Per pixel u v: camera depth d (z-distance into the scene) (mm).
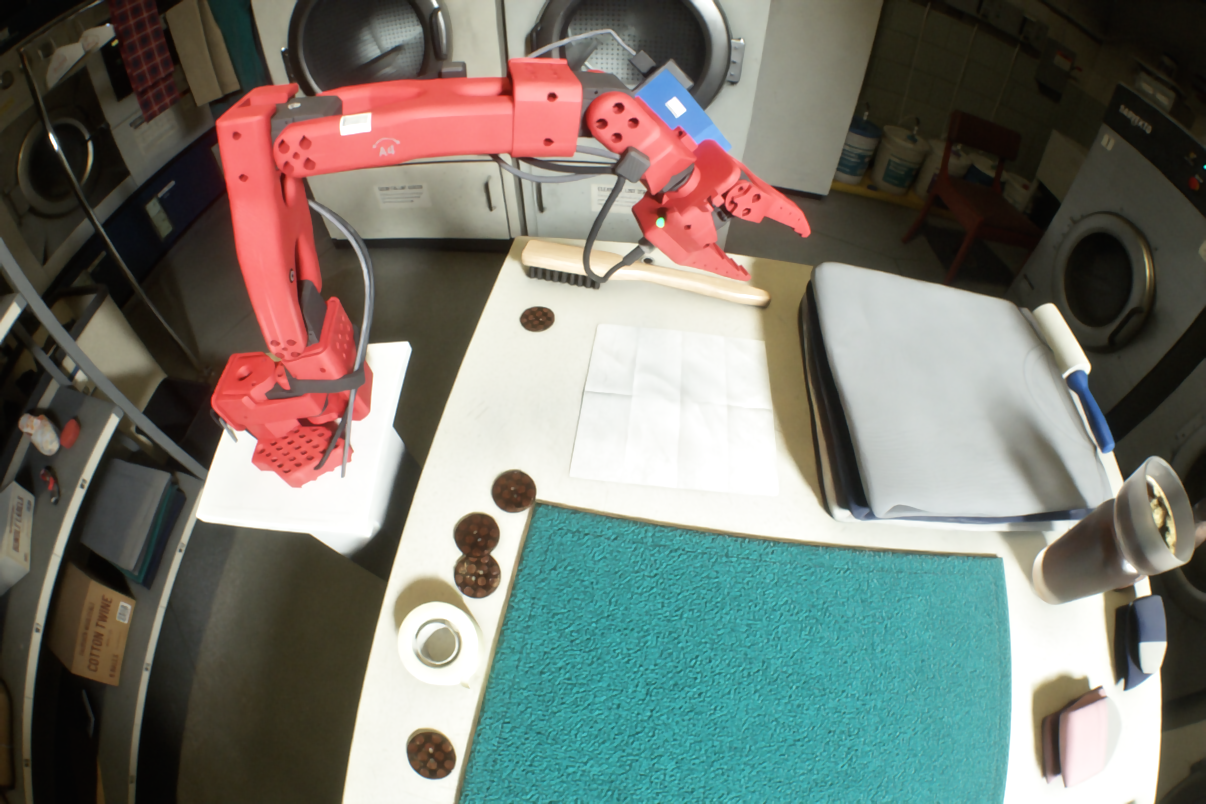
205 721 765
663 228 242
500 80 182
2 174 607
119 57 1097
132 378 957
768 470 353
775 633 275
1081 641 239
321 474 296
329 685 920
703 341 431
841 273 402
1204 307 549
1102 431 338
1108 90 1366
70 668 399
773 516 331
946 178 1703
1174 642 484
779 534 322
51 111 776
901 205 2393
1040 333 393
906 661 255
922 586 288
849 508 300
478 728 234
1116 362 948
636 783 217
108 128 1266
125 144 1444
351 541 408
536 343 427
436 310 1723
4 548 302
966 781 190
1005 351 367
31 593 335
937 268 2028
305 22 1018
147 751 625
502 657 264
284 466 282
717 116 1336
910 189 2489
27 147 707
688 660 266
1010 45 1615
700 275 457
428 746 225
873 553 306
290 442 297
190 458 861
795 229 275
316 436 299
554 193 1636
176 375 1510
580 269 447
